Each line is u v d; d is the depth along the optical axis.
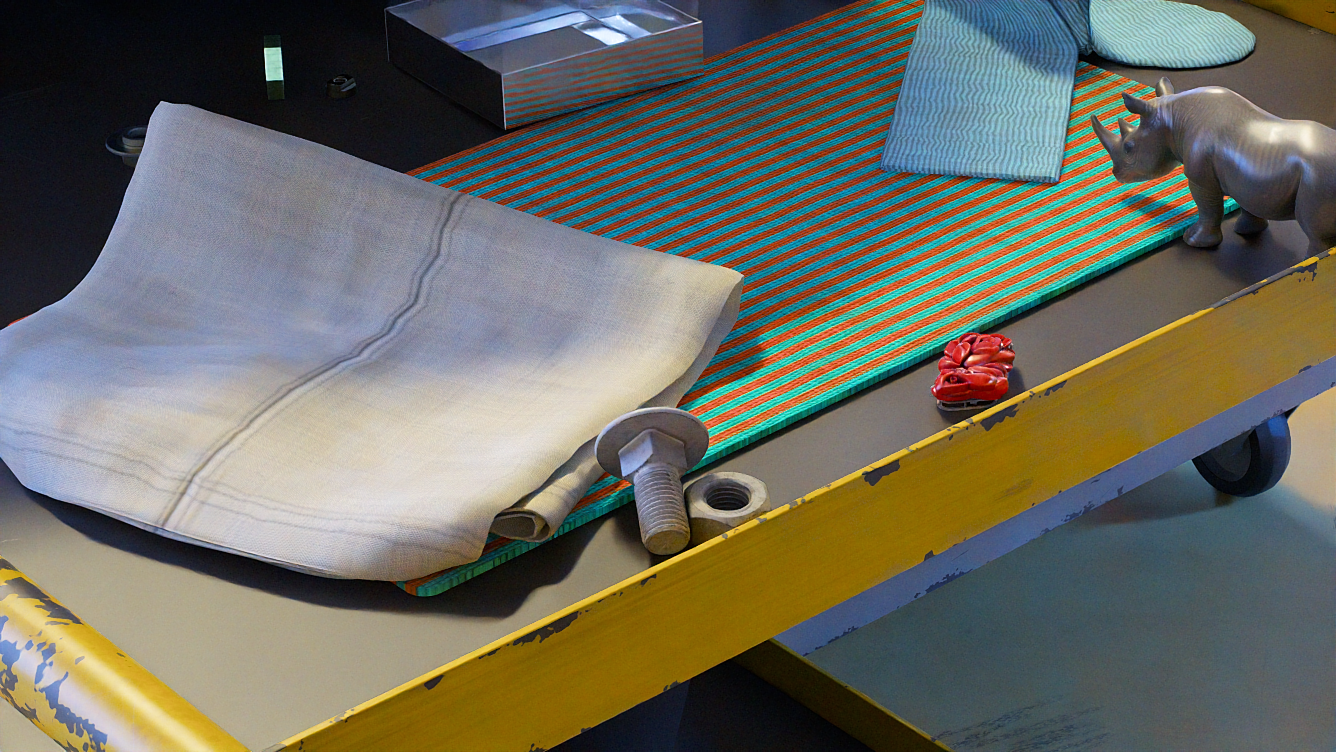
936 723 2.238
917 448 1.035
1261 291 1.133
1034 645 2.322
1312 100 1.346
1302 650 2.314
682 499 1.037
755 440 1.098
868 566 1.040
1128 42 1.393
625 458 1.050
